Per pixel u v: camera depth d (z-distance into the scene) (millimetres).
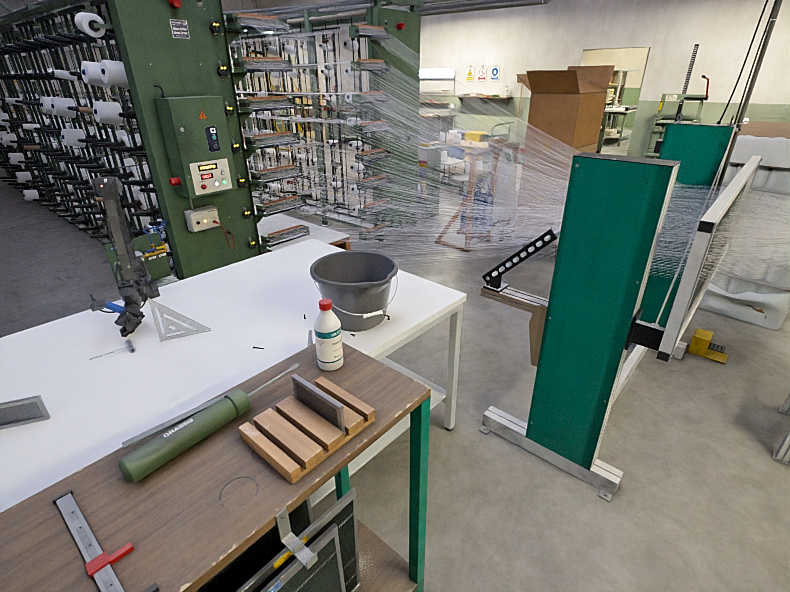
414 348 3092
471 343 3143
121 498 842
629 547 1787
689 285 1467
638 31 7121
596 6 7381
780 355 2977
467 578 1683
